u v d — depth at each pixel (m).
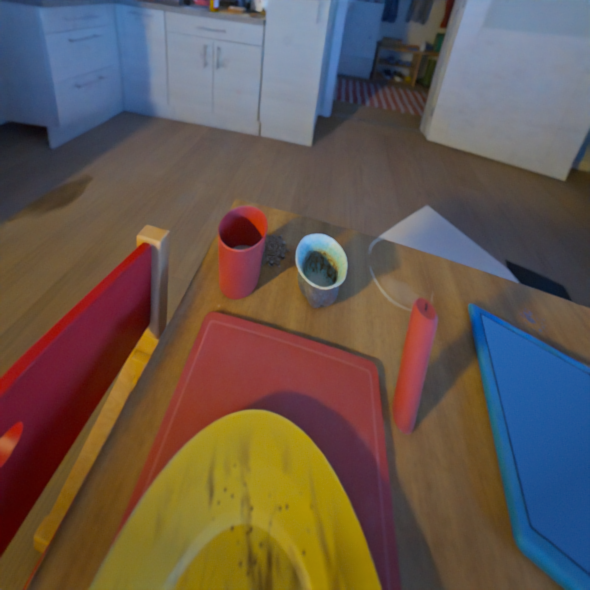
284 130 2.044
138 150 1.838
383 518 0.278
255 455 0.284
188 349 0.359
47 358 0.305
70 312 0.331
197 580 0.246
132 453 0.297
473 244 1.443
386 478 0.294
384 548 0.267
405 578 0.263
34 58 1.642
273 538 0.261
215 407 0.317
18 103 1.755
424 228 1.482
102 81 1.965
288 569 0.252
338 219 1.466
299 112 1.905
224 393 0.326
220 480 0.274
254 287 0.417
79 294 1.097
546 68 1.912
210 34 1.876
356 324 0.396
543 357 0.389
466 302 0.443
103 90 1.985
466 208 1.663
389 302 0.425
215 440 0.287
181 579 0.246
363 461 0.300
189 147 1.901
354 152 2.029
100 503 0.277
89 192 1.511
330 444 0.305
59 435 0.345
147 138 1.963
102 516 0.272
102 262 1.196
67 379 0.335
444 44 2.215
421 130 2.435
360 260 0.474
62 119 1.756
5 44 1.649
